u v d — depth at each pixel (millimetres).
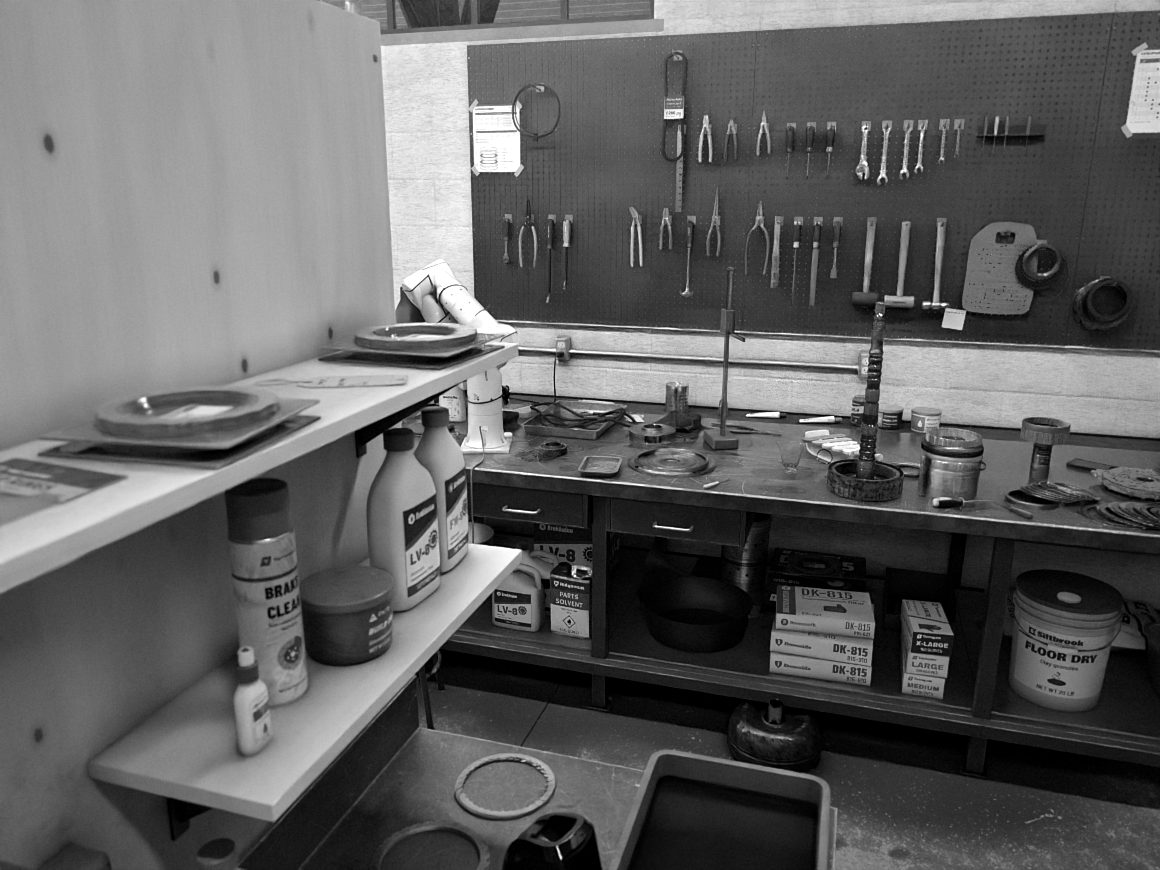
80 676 839
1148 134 3122
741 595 3354
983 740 2768
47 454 722
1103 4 3083
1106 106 3138
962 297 3416
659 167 3653
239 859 1094
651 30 3547
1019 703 2833
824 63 3373
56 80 763
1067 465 3041
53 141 765
